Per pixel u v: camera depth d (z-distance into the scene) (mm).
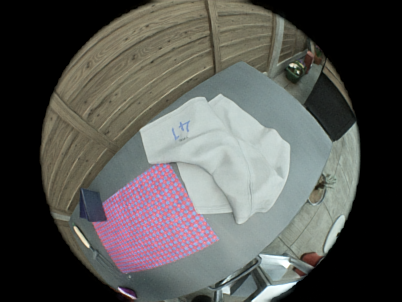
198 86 460
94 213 303
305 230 703
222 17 337
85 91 271
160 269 294
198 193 353
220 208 336
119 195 373
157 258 305
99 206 347
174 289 262
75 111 282
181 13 251
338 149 831
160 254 309
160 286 267
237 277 278
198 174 367
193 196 351
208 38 428
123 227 341
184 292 256
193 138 362
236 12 317
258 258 291
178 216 341
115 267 291
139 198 365
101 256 293
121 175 394
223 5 259
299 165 342
